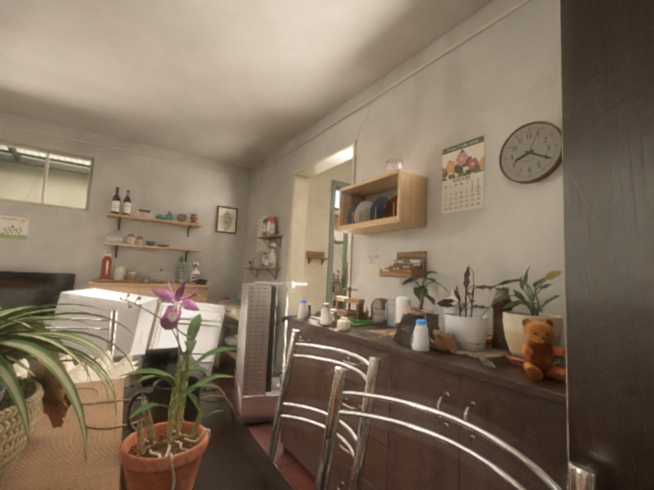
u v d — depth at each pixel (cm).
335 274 803.2
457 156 172.8
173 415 45.1
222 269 416.0
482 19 167.9
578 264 35.7
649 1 32.7
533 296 106.2
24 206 315.4
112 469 49.5
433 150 186.8
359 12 175.0
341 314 204.0
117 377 90.5
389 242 209.8
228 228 421.3
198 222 402.8
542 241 135.4
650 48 32.3
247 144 361.3
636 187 32.3
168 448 43.1
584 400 34.2
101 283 311.8
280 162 363.3
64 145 334.5
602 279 33.8
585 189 35.8
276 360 328.6
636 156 32.5
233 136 341.8
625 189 32.9
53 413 57.7
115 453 53.8
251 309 251.0
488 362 102.4
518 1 152.9
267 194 386.4
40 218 321.4
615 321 32.7
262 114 291.8
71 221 334.6
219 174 419.9
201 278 401.5
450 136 177.9
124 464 39.9
